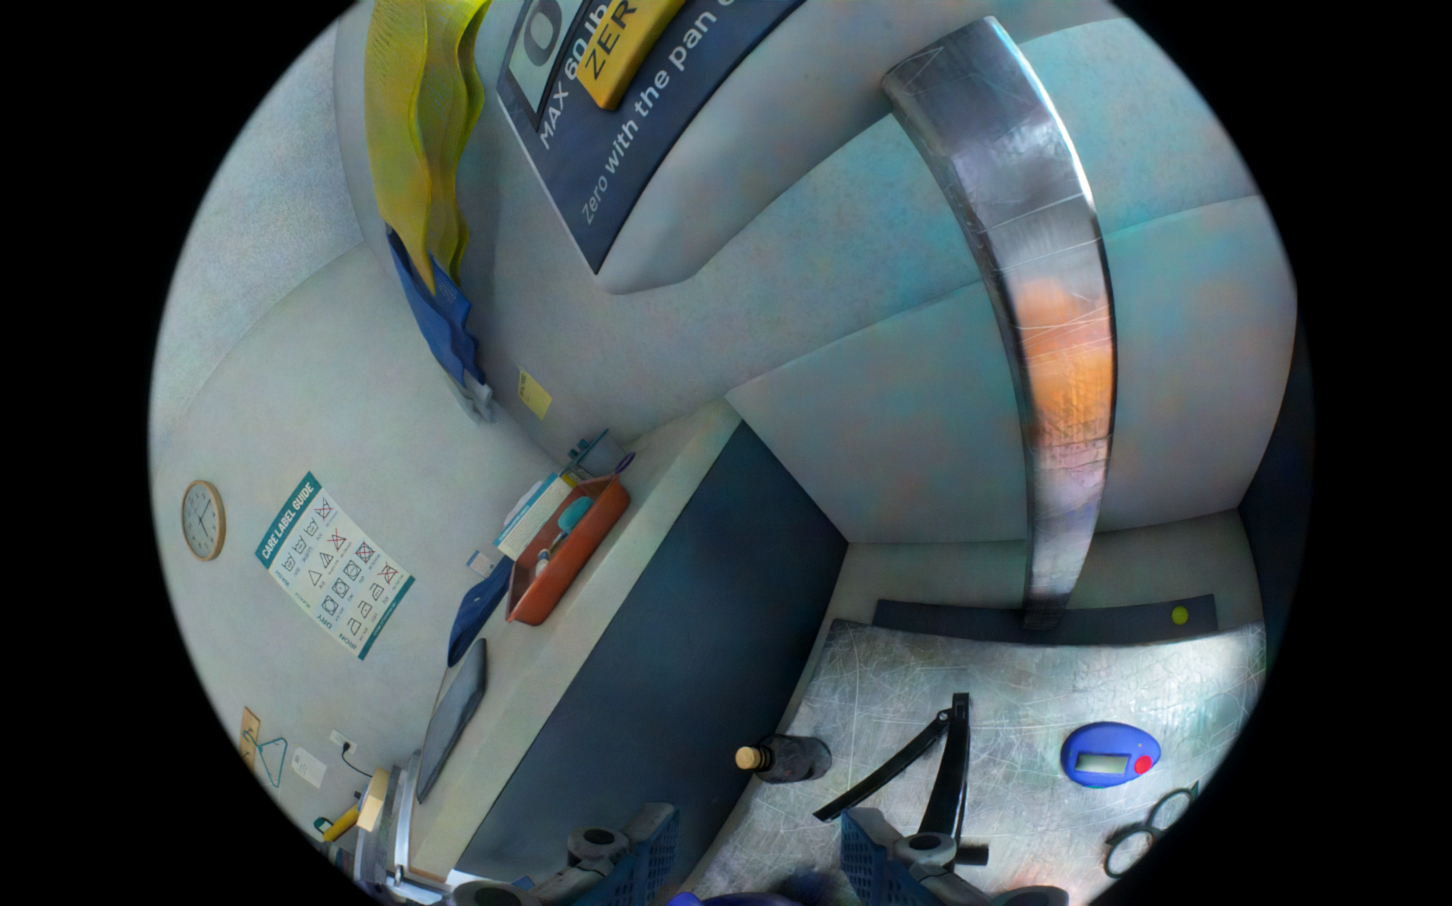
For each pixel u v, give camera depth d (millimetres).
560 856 93
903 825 91
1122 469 137
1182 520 105
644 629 220
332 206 325
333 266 483
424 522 727
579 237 79
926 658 185
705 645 253
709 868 111
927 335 176
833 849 97
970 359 170
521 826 93
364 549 552
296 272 334
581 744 156
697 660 243
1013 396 168
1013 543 261
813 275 197
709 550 280
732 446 324
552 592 204
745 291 233
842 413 267
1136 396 104
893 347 197
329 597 413
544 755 135
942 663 173
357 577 510
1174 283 50
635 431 532
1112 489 153
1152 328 75
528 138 65
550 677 162
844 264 180
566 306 351
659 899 281
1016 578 234
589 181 63
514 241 293
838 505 383
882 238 155
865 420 260
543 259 299
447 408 842
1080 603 163
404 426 723
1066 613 143
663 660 223
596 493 368
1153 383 90
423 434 770
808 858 97
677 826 51
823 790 143
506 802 98
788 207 166
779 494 359
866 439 276
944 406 207
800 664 330
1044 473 77
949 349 174
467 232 229
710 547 281
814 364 243
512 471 980
